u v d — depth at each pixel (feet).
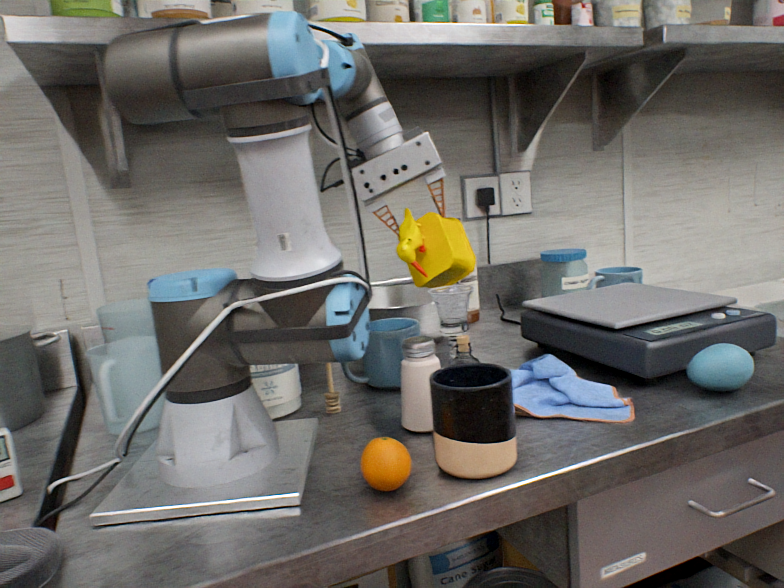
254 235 3.860
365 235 4.151
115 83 1.669
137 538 1.794
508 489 1.898
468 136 4.361
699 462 2.389
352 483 2.010
